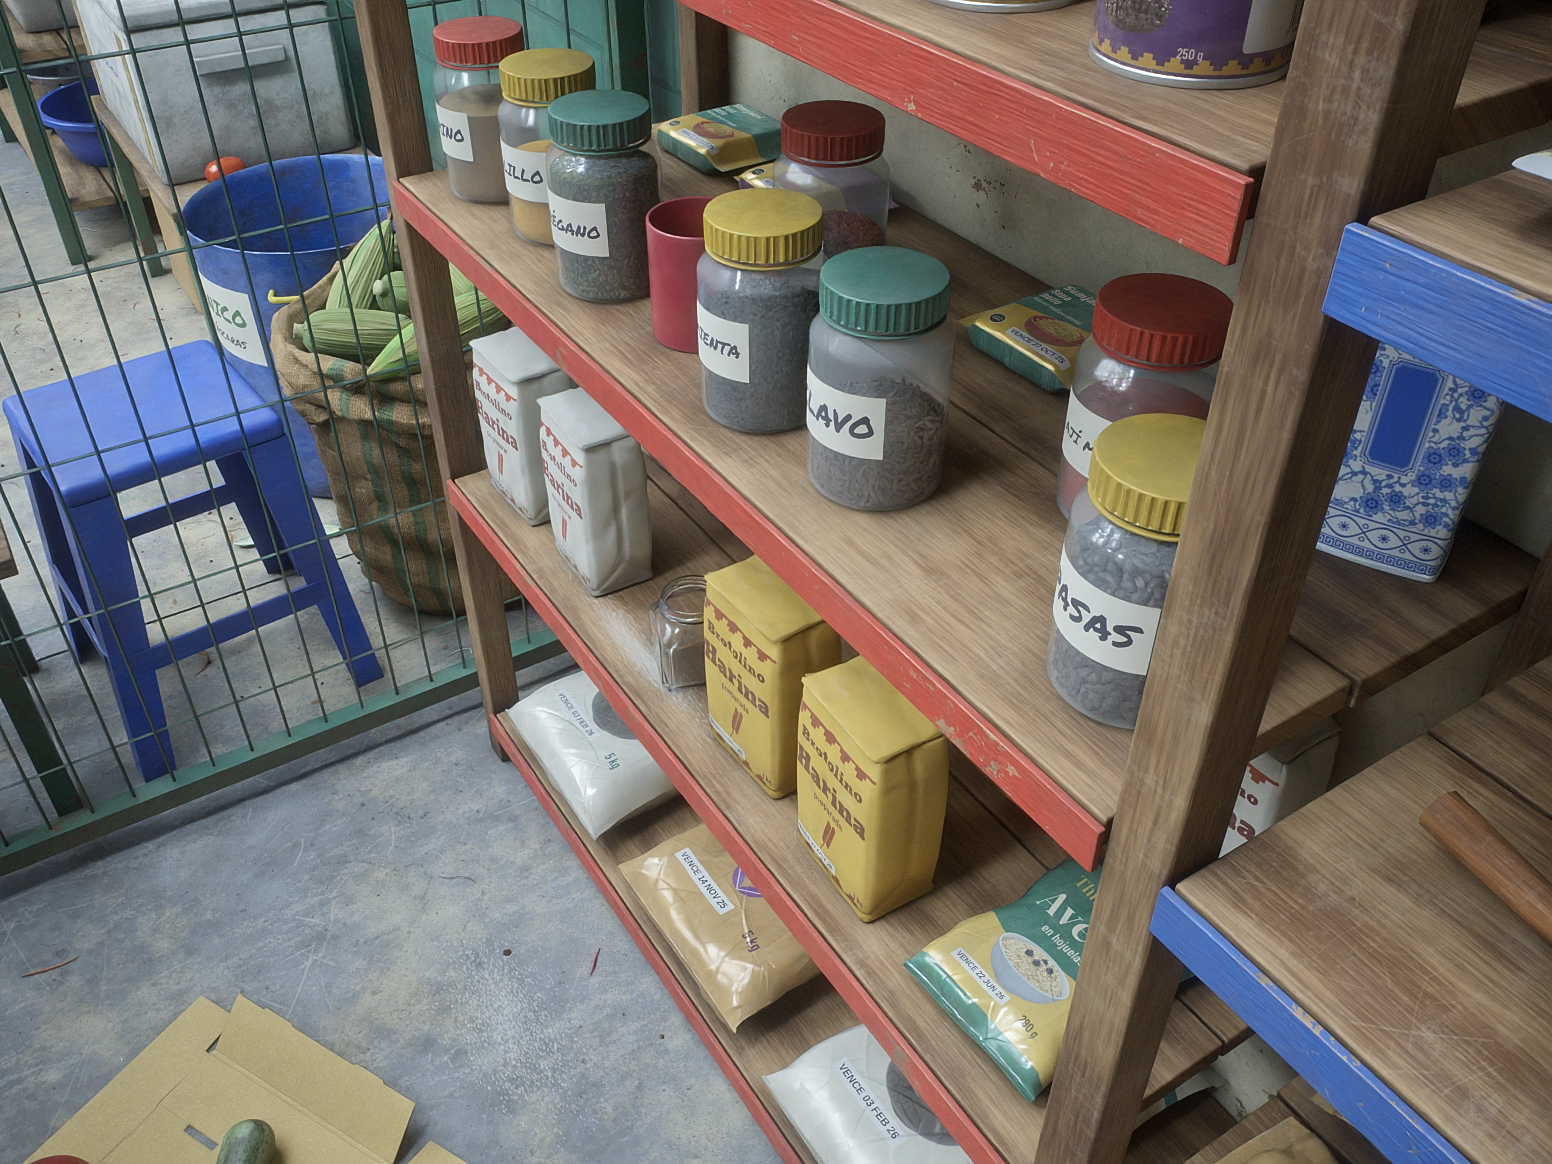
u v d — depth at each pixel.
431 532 1.958
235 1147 1.365
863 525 0.881
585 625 1.356
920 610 0.812
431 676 1.881
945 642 0.789
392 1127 1.410
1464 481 0.788
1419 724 0.984
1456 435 0.775
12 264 3.104
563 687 1.710
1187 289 0.815
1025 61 0.564
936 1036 0.990
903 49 0.598
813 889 1.096
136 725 1.790
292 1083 1.464
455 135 1.249
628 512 1.343
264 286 2.090
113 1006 1.560
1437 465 0.790
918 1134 1.238
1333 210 0.448
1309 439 0.503
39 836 1.663
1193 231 0.494
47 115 3.198
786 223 0.890
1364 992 0.602
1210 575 0.556
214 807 1.800
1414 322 0.430
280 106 2.474
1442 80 0.429
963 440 0.962
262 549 2.162
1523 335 0.400
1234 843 1.022
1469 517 0.890
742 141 1.346
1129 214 0.517
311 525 1.824
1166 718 0.611
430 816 1.788
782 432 0.970
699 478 0.948
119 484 1.638
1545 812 0.689
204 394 1.770
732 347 0.924
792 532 0.875
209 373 1.813
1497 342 0.408
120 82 2.476
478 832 1.767
